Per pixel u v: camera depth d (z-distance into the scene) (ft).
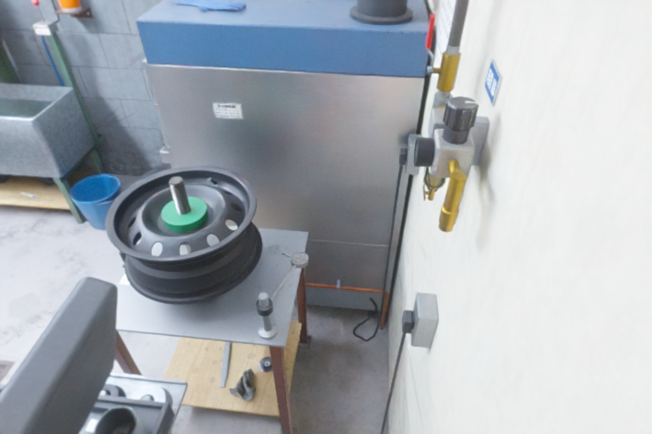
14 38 8.314
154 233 3.974
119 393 3.731
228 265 4.139
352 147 4.973
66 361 1.935
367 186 5.319
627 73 1.025
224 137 5.077
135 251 3.778
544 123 1.483
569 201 1.262
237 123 4.932
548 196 1.407
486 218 2.078
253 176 5.413
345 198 5.483
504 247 1.791
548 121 1.452
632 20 1.022
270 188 5.511
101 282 2.254
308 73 4.446
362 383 6.362
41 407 1.787
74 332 2.031
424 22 4.257
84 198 8.869
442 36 3.812
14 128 7.496
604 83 1.123
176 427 5.869
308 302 6.998
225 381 5.751
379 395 6.225
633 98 0.995
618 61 1.067
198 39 4.338
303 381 6.381
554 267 1.326
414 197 4.971
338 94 4.561
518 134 1.729
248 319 4.401
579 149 1.227
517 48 1.820
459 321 2.447
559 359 1.249
